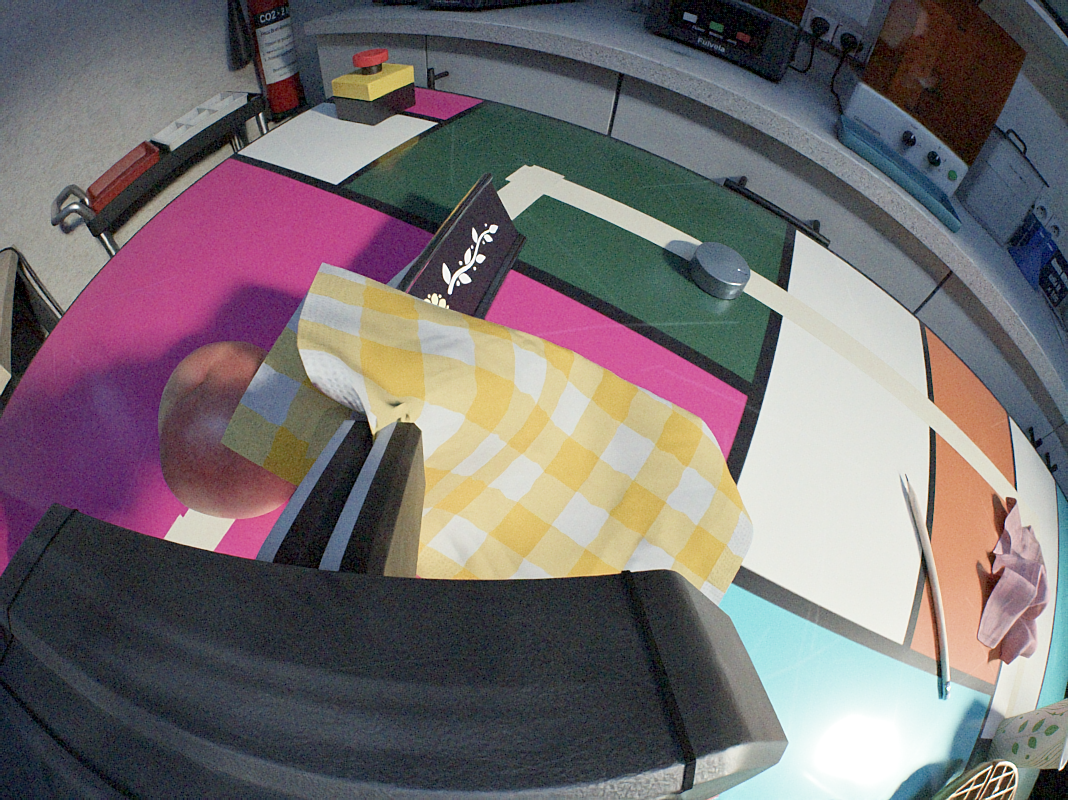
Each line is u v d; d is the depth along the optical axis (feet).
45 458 0.515
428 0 1.549
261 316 0.775
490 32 1.430
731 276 0.868
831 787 0.366
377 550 0.182
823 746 0.423
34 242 1.250
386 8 1.748
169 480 0.398
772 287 0.948
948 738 0.344
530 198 1.018
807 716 0.462
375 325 0.407
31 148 0.803
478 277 0.798
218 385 0.430
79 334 0.706
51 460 0.519
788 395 0.787
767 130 1.193
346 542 0.181
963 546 0.616
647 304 0.867
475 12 1.551
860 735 0.420
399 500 0.229
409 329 0.432
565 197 1.034
